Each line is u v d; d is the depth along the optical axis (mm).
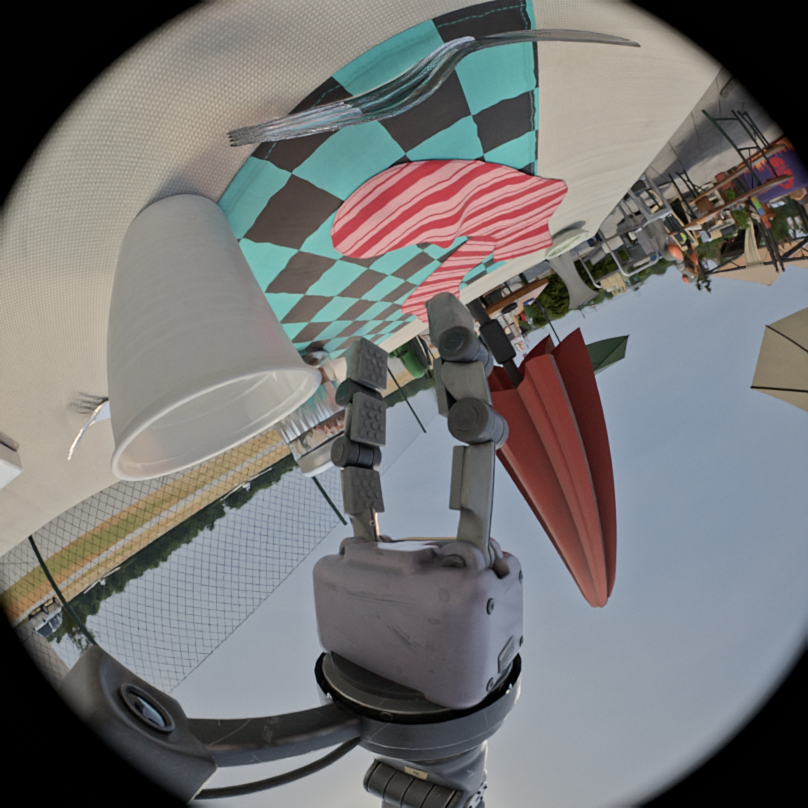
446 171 109
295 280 151
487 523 66
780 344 713
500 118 74
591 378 772
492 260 339
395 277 241
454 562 58
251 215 79
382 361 123
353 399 106
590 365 763
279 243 108
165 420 68
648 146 89
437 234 178
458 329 81
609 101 51
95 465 122
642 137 78
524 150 106
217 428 86
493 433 71
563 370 795
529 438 807
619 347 4001
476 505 65
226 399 90
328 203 100
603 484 857
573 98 56
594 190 191
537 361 674
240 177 57
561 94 54
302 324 224
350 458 98
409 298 325
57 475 70
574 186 176
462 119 72
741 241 2192
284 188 76
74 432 76
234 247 59
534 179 143
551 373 665
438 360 84
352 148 72
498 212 187
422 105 59
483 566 58
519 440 805
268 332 56
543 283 1072
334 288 195
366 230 138
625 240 1706
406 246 186
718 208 769
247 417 93
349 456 97
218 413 88
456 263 279
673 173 1335
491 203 166
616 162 126
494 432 72
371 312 306
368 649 51
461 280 355
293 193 82
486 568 58
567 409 684
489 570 57
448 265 274
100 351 66
